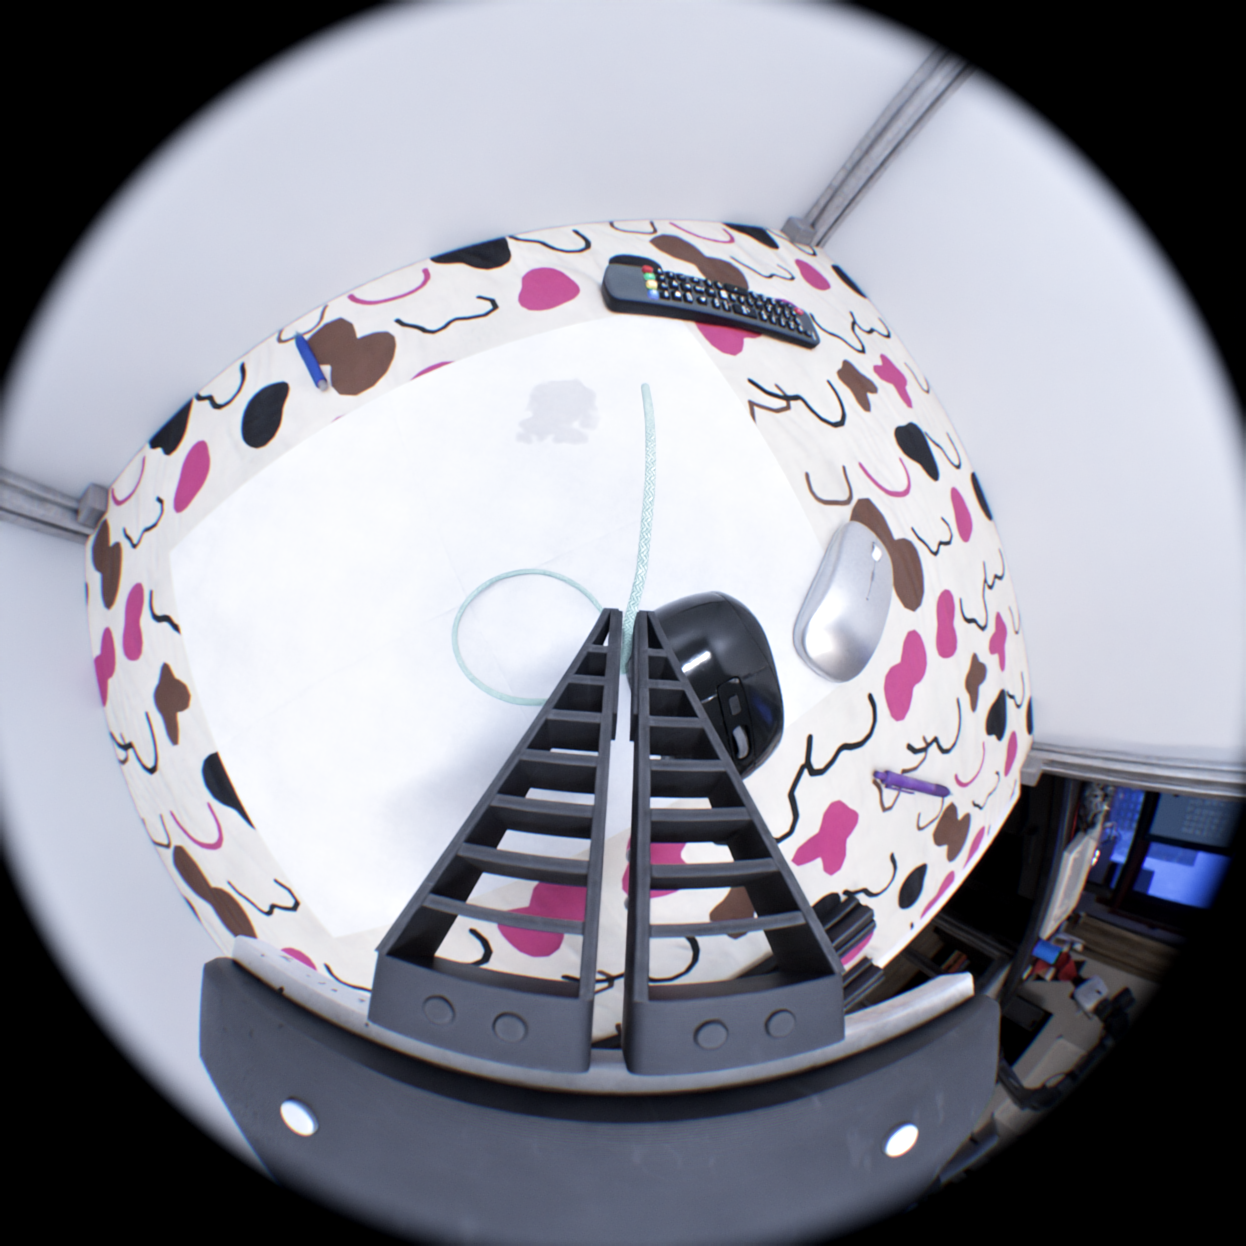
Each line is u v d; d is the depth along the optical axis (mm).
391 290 183
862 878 221
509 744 183
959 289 177
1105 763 164
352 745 166
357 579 173
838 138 115
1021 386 180
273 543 162
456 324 192
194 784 134
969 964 910
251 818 145
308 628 165
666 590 204
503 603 187
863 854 221
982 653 264
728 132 127
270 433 163
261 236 80
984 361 205
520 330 199
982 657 264
